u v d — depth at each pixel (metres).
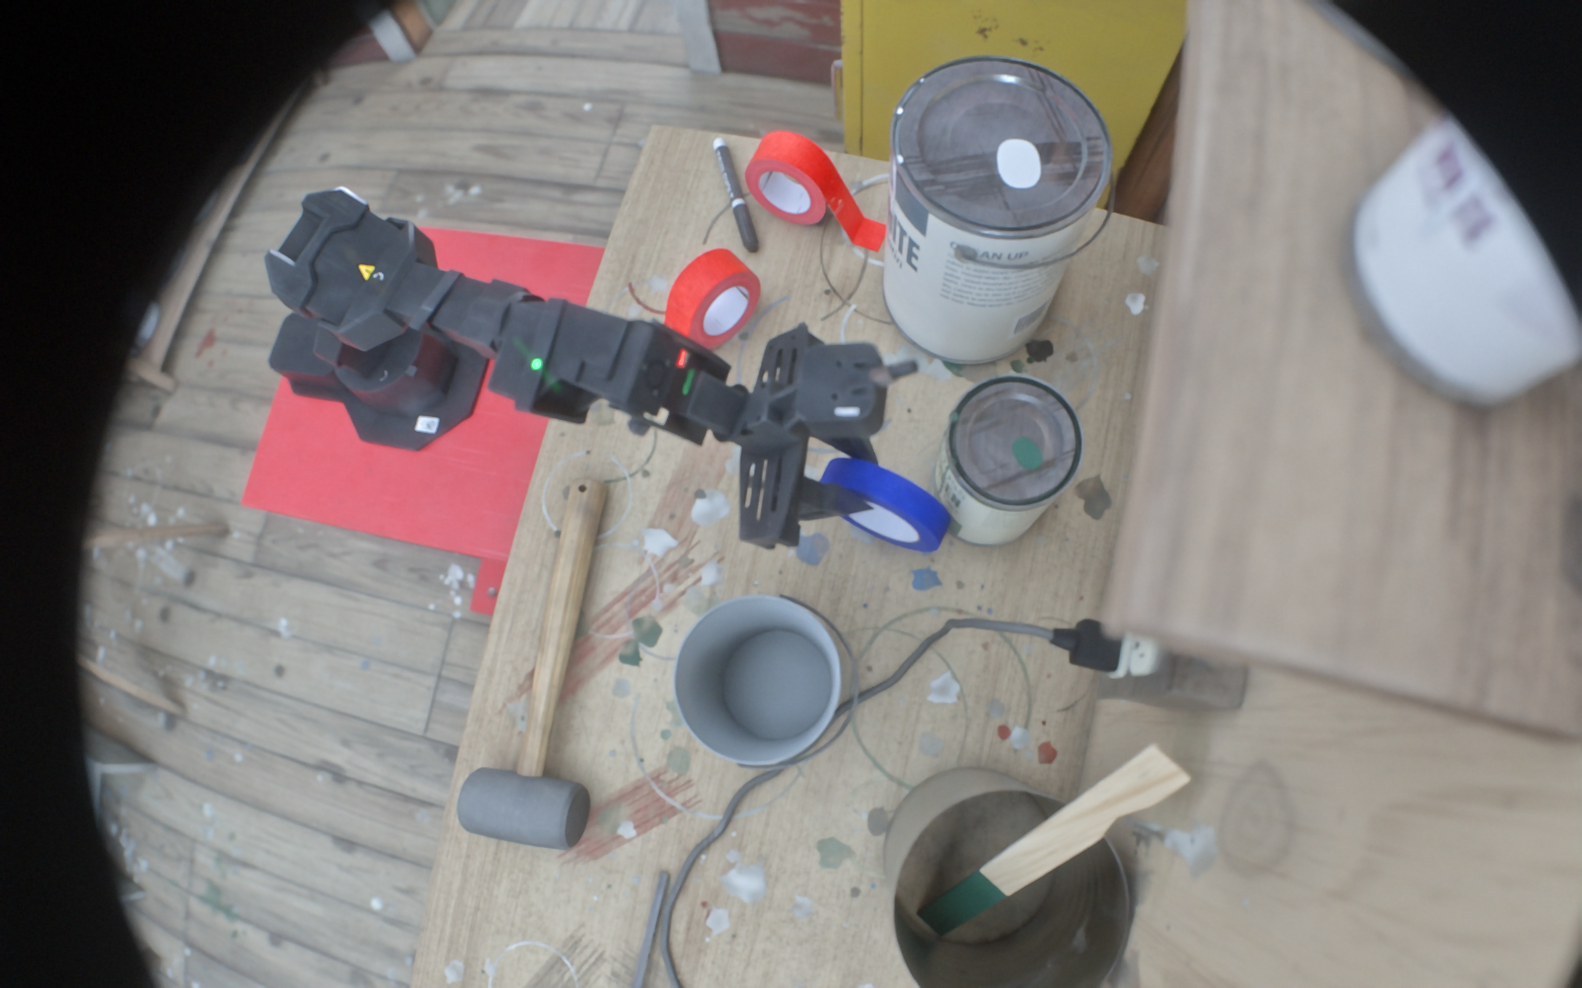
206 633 1.526
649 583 0.629
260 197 1.655
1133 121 0.895
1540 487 0.168
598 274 0.661
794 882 0.603
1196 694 0.371
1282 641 0.163
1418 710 0.240
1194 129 0.182
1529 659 0.163
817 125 1.661
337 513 0.811
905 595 0.629
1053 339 0.655
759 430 0.427
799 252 0.663
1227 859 0.350
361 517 0.811
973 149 0.472
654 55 1.687
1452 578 0.165
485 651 0.623
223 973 1.442
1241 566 0.165
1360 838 0.256
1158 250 0.666
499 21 1.708
